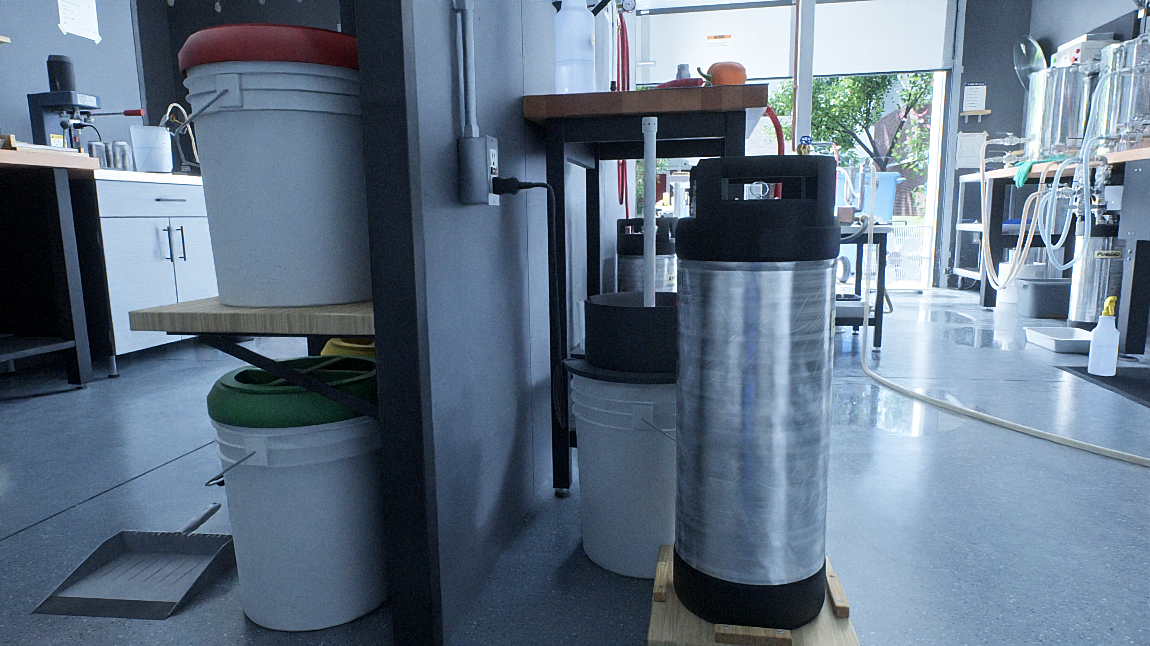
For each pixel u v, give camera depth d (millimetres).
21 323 2975
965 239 5893
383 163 915
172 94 6942
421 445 969
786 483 921
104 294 2879
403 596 1012
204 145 1020
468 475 1163
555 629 1113
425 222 969
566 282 1556
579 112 1458
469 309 1157
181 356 3413
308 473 1068
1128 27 4201
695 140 1960
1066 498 1586
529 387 1566
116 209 2907
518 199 1451
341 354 1396
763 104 1391
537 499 1625
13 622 1156
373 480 1138
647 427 1194
